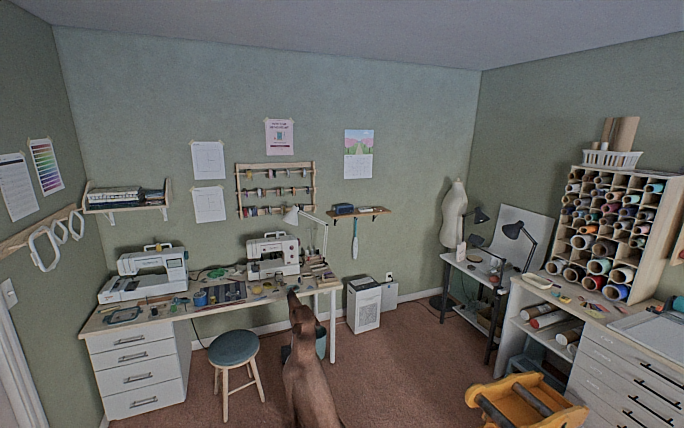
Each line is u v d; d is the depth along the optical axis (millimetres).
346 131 2566
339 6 1392
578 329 1975
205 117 2151
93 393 1814
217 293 2093
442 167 3052
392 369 2421
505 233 2328
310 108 2406
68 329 1616
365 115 2594
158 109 2035
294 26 1689
